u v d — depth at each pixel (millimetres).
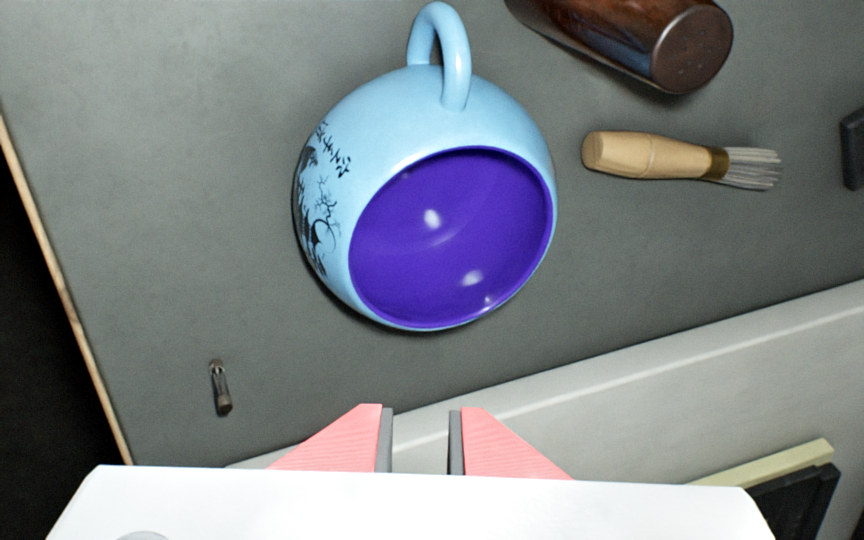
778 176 446
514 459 128
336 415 469
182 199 362
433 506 90
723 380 528
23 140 326
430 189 394
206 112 344
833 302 539
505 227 397
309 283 410
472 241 406
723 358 514
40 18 304
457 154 388
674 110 425
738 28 409
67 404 1537
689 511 90
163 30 320
